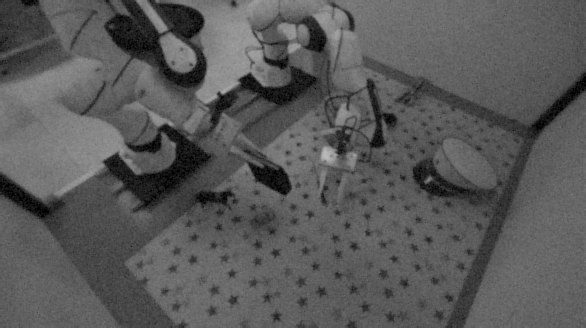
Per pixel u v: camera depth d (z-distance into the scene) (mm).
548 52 1074
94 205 960
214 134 709
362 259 875
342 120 951
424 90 1424
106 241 883
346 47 863
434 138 1213
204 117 671
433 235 932
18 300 462
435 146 1184
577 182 695
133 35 2653
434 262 876
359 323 765
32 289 526
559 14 989
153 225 922
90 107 741
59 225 910
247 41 3064
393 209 989
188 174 1053
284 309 780
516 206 959
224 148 707
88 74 742
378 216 970
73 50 709
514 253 766
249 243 894
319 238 913
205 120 699
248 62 2813
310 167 1092
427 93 1409
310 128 1225
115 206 960
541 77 1137
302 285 821
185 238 897
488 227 958
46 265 666
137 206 954
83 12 692
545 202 785
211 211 960
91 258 849
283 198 1002
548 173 886
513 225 885
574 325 439
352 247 898
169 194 997
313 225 941
